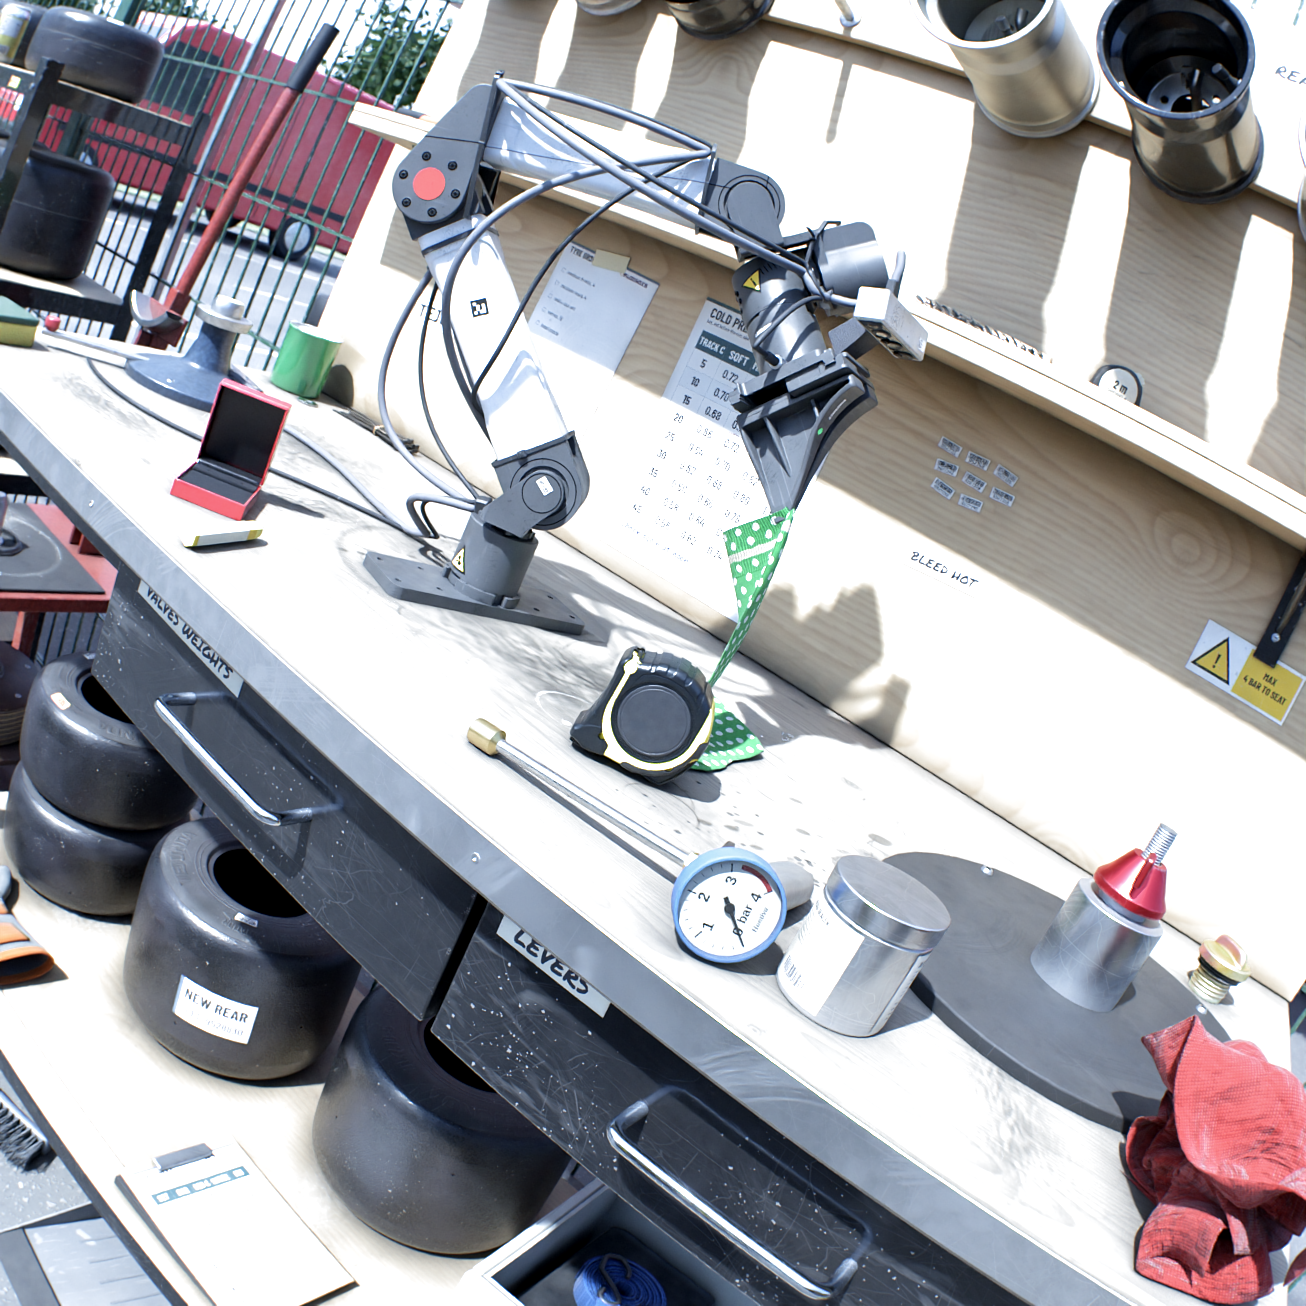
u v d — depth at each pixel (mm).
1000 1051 574
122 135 11105
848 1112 489
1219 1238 428
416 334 1432
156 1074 1102
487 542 911
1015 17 898
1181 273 944
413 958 681
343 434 1334
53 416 893
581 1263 1010
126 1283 999
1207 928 930
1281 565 901
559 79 1318
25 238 1642
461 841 606
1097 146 980
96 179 1697
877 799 933
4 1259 936
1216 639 934
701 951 558
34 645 1981
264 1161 1065
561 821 641
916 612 1089
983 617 1053
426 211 836
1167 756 957
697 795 769
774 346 841
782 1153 549
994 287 1043
